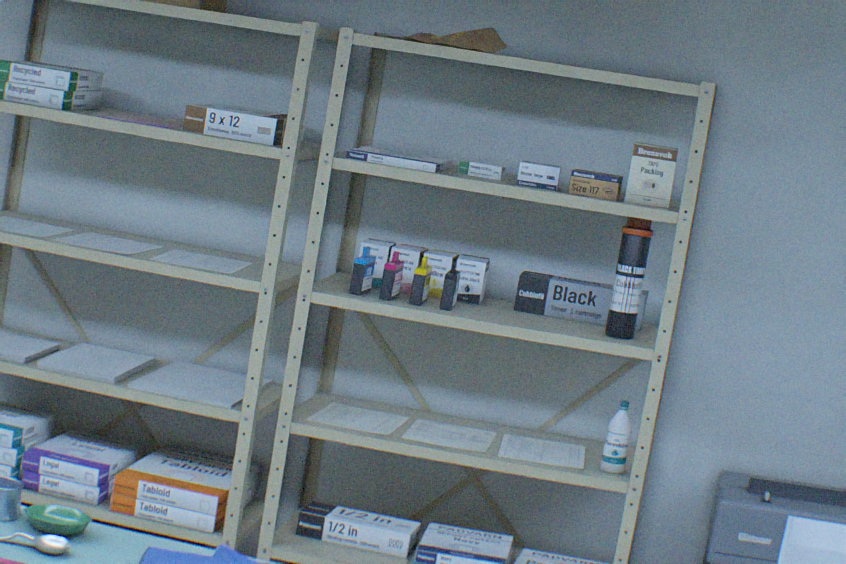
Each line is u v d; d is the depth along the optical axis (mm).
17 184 5121
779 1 4785
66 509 3010
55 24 5114
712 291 4801
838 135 4753
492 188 4440
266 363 4996
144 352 5055
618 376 4833
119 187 5074
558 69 4418
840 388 4738
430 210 4929
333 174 4974
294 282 4750
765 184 4783
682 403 4807
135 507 4585
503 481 4882
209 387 4721
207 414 4548
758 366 4776
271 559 4985
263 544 4516
